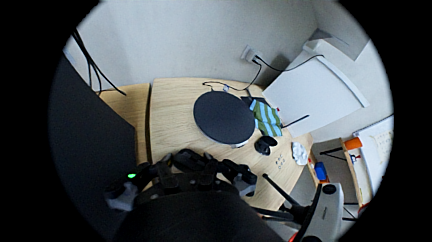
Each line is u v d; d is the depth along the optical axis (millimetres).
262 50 295
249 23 178
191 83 296
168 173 61
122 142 98
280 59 369
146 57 180
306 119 284
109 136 72
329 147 367
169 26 134
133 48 138
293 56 360
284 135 329
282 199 168
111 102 163
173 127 188
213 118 198
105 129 67
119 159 80
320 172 339
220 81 372
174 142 171
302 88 273
